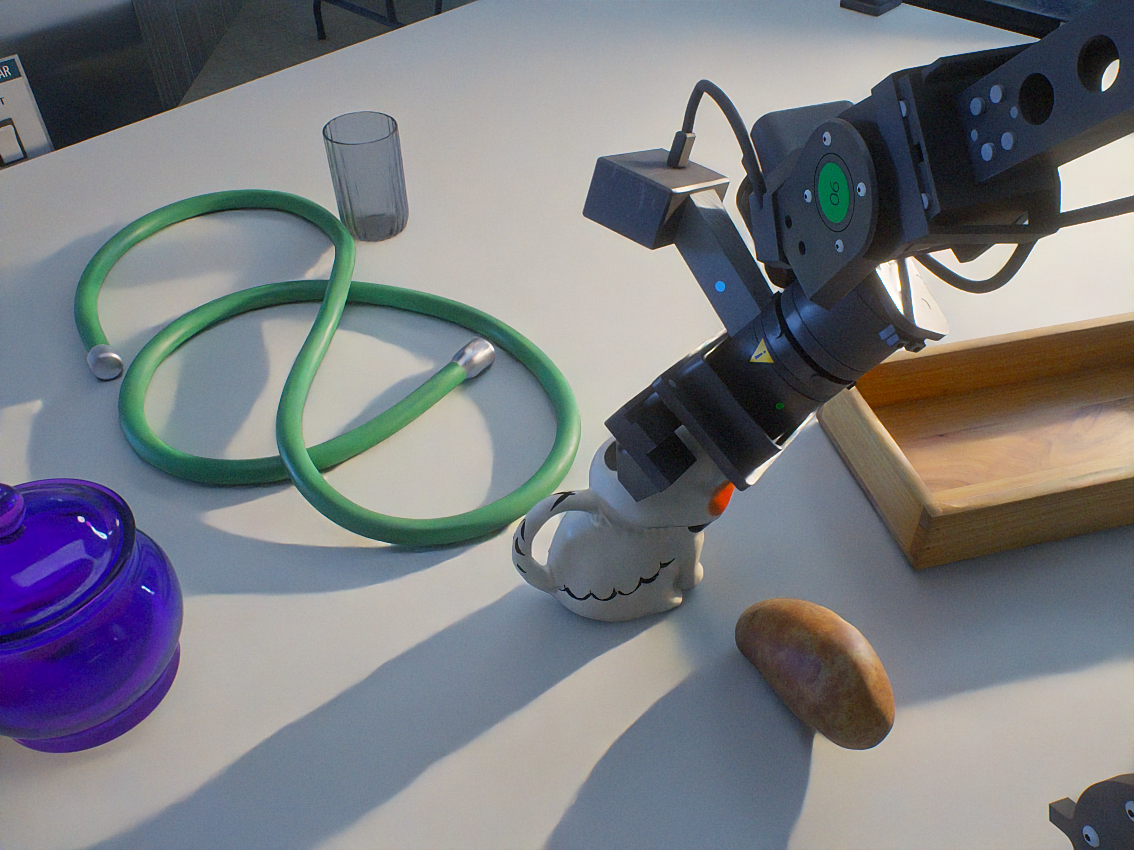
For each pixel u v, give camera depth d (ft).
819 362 1.544
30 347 2.673
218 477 2.236
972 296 2.769
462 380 2.487
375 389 2.516
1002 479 2.191
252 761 1.759
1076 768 1.721
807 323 1.531
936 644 1.915
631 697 1.841
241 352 2.640
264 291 2.757
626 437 1.613
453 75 3.956
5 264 2.982
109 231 3.113
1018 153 1.075
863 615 1.969
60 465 2.330
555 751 1.763
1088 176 3.259
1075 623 1.946
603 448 1.848
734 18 4.356
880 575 2.043
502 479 2.269
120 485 2.277
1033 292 2.778
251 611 2.004
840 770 1.726
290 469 2.168
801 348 1.611
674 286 2.832
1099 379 2.439
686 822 1.662
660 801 1.690
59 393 2.527
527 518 1.817
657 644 1.927
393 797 1.704
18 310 2.803
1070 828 1.106
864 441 2.158
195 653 1.931
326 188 3.292
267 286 2.766
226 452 2.353
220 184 3.326
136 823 1.678
